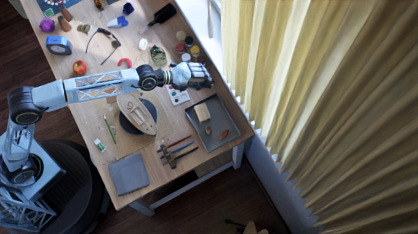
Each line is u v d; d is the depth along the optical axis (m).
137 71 1.683
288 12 0.900
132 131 1.954
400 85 0.661
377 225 1.060
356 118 0.816
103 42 2.143
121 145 1.961
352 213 1.165
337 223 1.358
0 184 1.898
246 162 2.629
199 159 1.923
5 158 1.849
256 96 1.436
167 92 2.037
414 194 0.801
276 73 1.104
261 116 1.533
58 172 2.081
